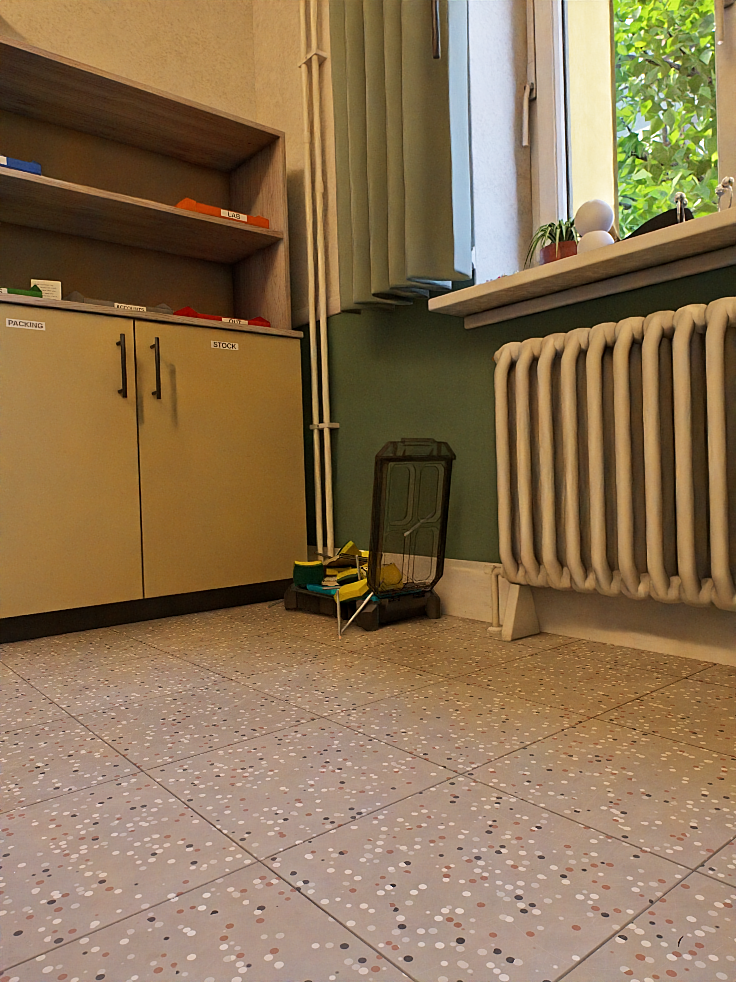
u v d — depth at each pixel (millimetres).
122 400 1890
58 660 1559
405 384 2050
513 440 1631
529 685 1269
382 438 2137
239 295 2512
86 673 1444
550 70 1888
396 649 1563
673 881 654
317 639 1684
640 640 1497
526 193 1968
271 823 789
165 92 2029
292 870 693
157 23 2385
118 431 1883
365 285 1920
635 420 1397
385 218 1841
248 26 2611
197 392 2030
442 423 1941
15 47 1776
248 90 2608
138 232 2187
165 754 999
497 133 1890
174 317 1979
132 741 1054
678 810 789
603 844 723
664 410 1351
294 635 1736
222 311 2521
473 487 1861
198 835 767
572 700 1178
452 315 1898
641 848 714
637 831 747
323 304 2274
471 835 749
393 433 2097
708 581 1299
